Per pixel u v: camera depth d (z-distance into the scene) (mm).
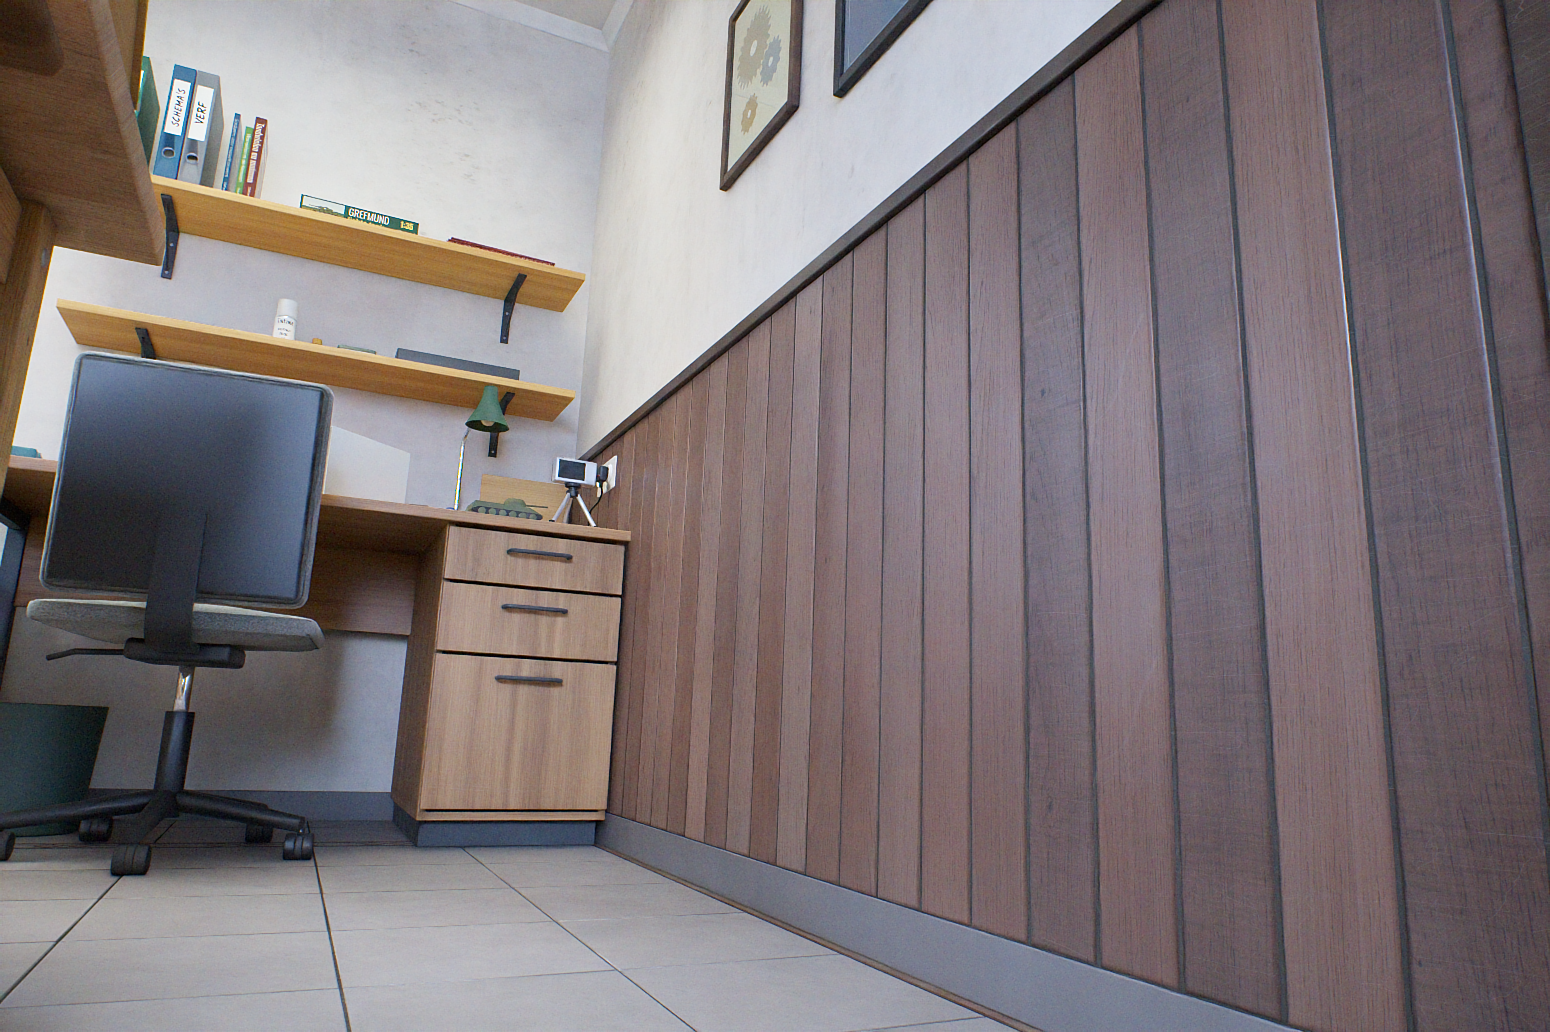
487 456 2945
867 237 1511
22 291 1042
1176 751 869
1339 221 790
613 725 2350
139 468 1737
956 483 1218
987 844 1081
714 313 2096
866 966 1218
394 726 2705
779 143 1889
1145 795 893
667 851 1933
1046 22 1180
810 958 1250
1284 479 805
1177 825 859
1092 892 935
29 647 2373
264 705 2575
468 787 2166
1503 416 660
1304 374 800
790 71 1835
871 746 1317
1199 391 896
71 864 1715
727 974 1153
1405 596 704
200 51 2781
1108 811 930
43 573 1693
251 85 2827
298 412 1842
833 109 1690
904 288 1390
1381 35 774
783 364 1729
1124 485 965
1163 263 955
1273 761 782
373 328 2863
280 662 2609
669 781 1976
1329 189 800
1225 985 794
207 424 1783
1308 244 811
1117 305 1004
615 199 3018
